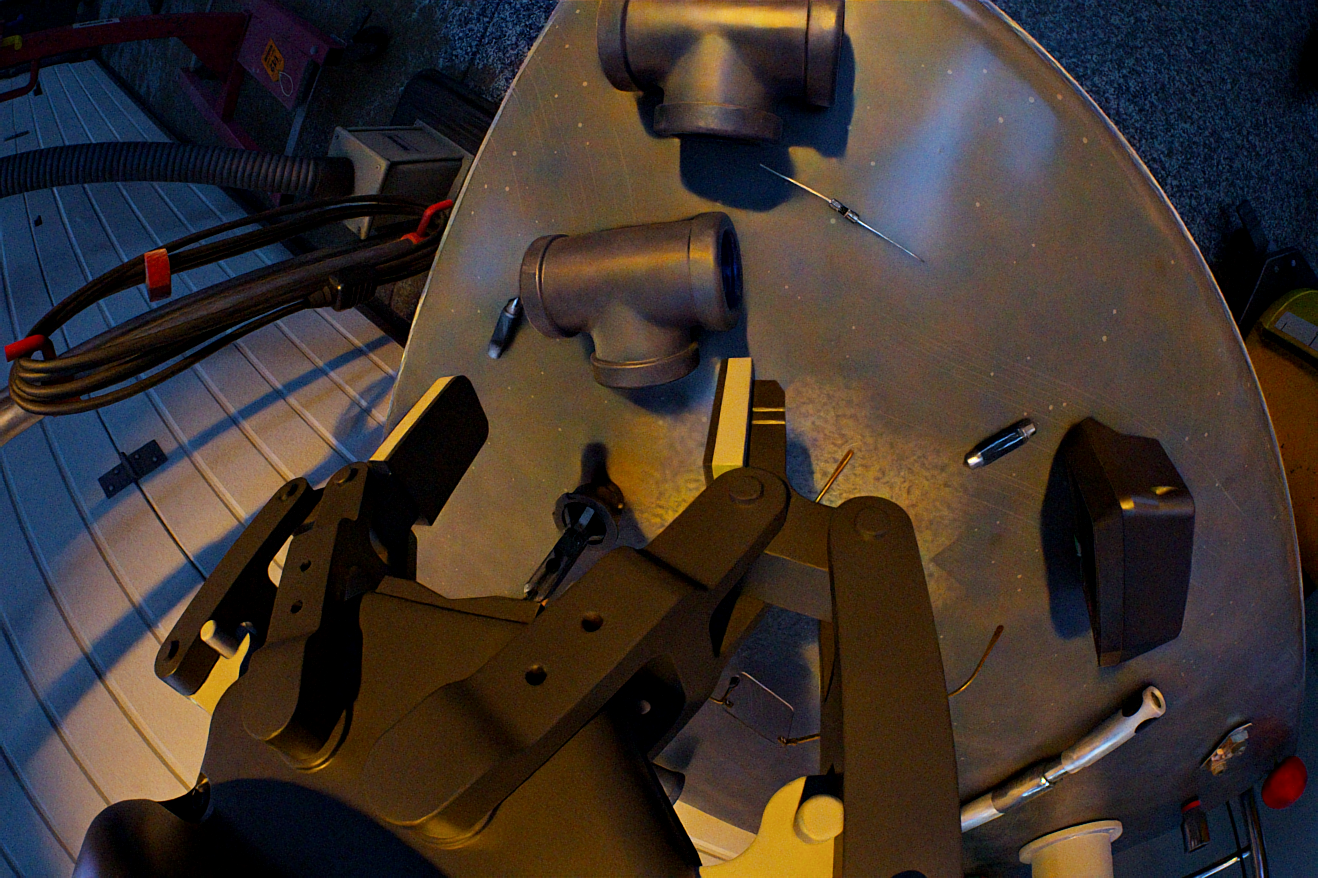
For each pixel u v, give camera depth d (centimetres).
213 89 77.6
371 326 88.7
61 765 15.4
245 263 78.8
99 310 49.1
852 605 5.4
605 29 10.4
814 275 15.7
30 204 41.4
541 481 24.4
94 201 57.6
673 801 33.5
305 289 32.2
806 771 31.0
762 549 6.8
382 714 5.1
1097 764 22.1
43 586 24.7
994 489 16.7
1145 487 10.0
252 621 7.6
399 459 10.1
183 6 64.5
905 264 14.3
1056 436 14.8
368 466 10.4
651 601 5.5
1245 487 11.5
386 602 6.7
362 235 56.0
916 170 12.7
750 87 10.7
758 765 32.4
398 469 10.1
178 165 33.6
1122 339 12.2
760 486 7.1
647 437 21.0
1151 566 10.1
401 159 52.4
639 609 5.4
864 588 5.6
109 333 26.9
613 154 15.7
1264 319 28.5
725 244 15.3
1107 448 11.7
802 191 14.4
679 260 13.4
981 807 25.5
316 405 69.6
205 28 43.4
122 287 21.6
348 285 35.1
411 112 62.4
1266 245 27.6
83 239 51.6
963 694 22.4
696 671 6.6
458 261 20.0
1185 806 20.3
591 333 16.2
